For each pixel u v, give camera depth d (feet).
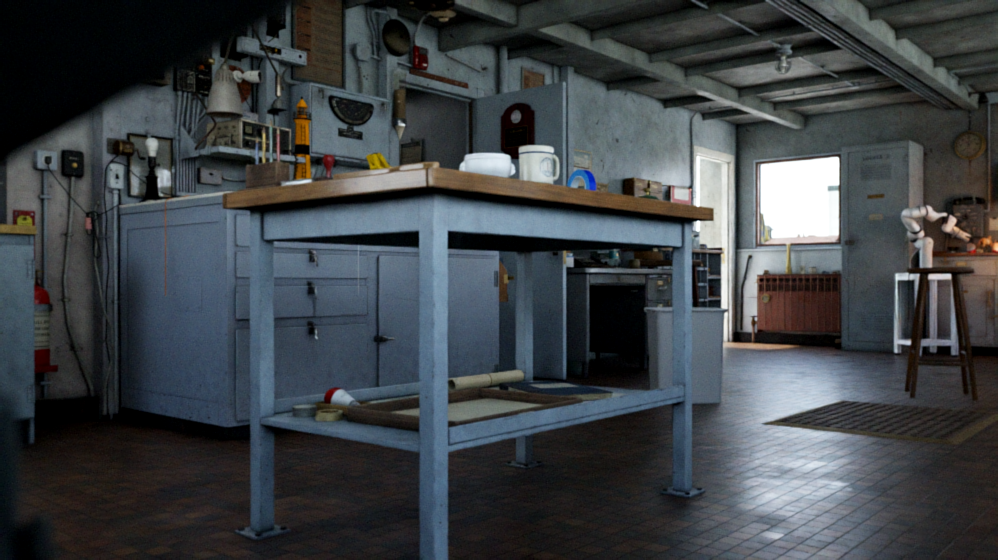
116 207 13.127
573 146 22.554
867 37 18.145
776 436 11.589
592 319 21.478
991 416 13.110
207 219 11.494
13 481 0.840
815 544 6.779
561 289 18.301
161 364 12.321
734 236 30.520
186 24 0.796
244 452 10.527
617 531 7.142
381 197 6.093
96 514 7.691
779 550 6.627
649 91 25.363
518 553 6.561
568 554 6.535
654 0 15.699
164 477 9.165
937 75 22.005
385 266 13.230
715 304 27.102
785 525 7.314
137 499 8.227
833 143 28.423
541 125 18.638
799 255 29.149
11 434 0.838
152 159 13.451
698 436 11.596
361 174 6.079
